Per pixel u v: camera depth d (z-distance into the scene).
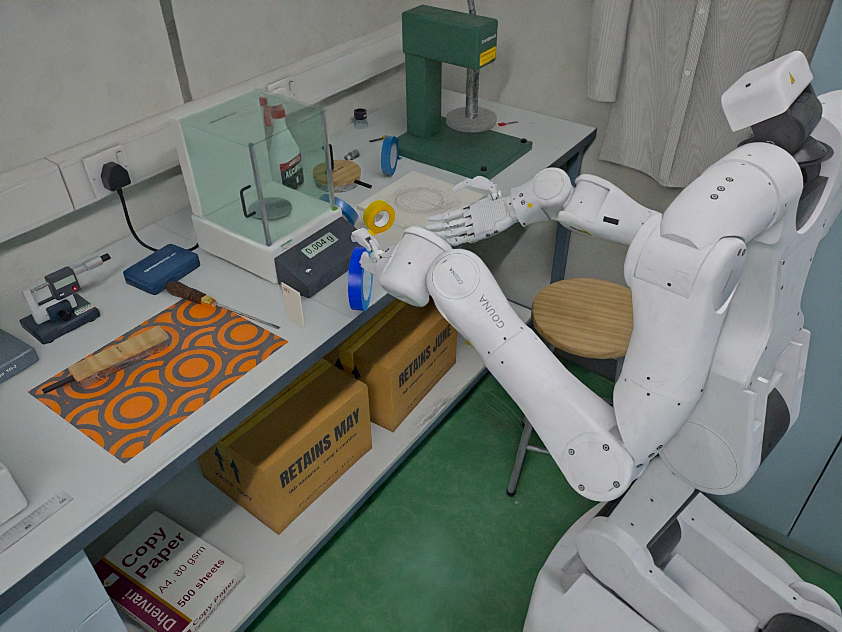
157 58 1.437
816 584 1.847
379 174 1.757
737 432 1.019
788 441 1.713
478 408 2.345
